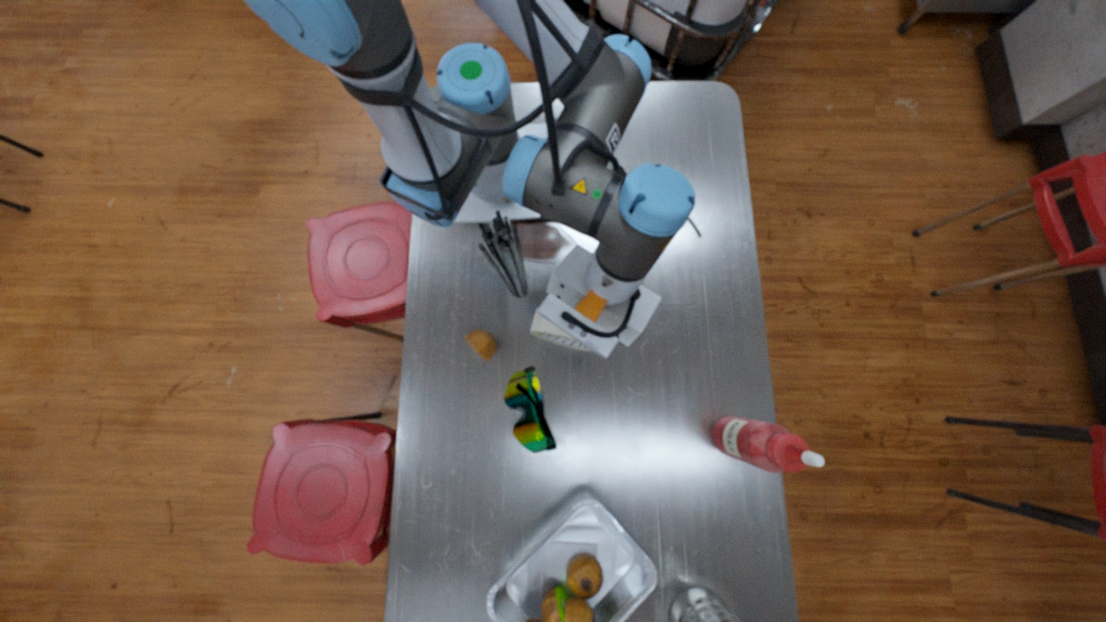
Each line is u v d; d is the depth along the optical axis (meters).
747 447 0.457
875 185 1.456
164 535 1.228
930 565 1.206
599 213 0.303
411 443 0.566
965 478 1.255
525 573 0.533
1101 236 0.934
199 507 1.244
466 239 0.627
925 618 1.178
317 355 1.337
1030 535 1.222
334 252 0.916
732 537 0.541
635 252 0.317
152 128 1.511
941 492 1.247
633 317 0.411
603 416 0.573
